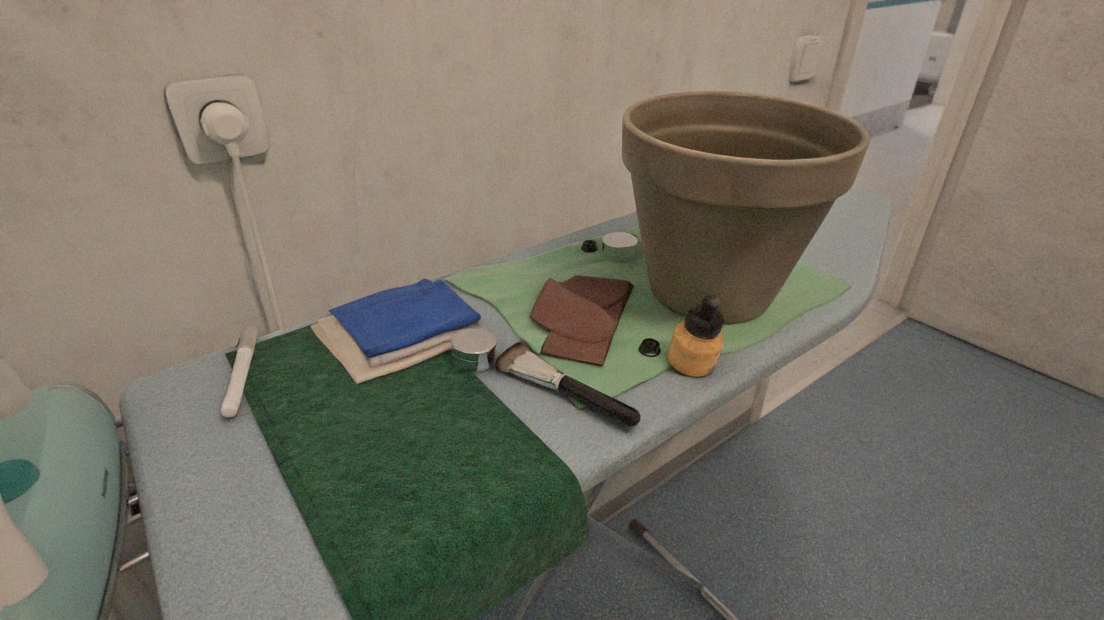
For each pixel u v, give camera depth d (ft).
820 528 4.848
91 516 1.411
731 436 5.711
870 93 13.061
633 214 3.090
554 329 2.125
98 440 1.600
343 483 1.575
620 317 2.257
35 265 1.841
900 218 10.045
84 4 1.651
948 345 6.983
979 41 6.054
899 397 6.206
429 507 1.510
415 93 2.343
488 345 1.977
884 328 7.269
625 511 4.985
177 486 1.581
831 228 2.950
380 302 2.262
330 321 2.210
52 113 1.710
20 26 1.594
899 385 6.369
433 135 2.470
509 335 2.170
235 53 1.918
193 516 1.500
